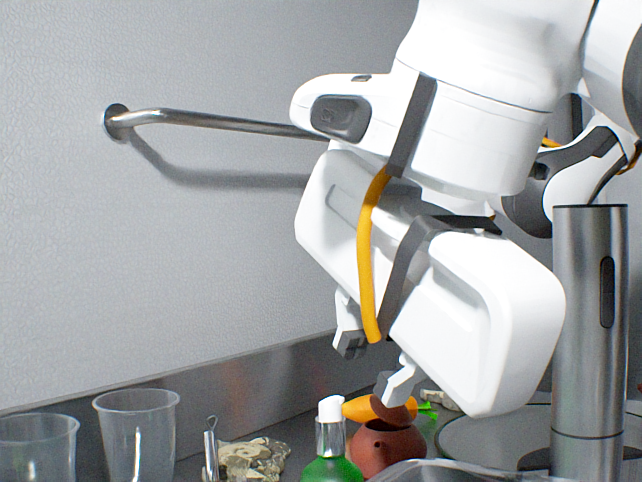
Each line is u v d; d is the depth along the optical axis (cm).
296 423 84.3
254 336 85.9
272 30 89.1
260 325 86.9
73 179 64.3
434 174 32.2
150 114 64.5
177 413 70.8
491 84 30.2
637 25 26.4
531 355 31.5
